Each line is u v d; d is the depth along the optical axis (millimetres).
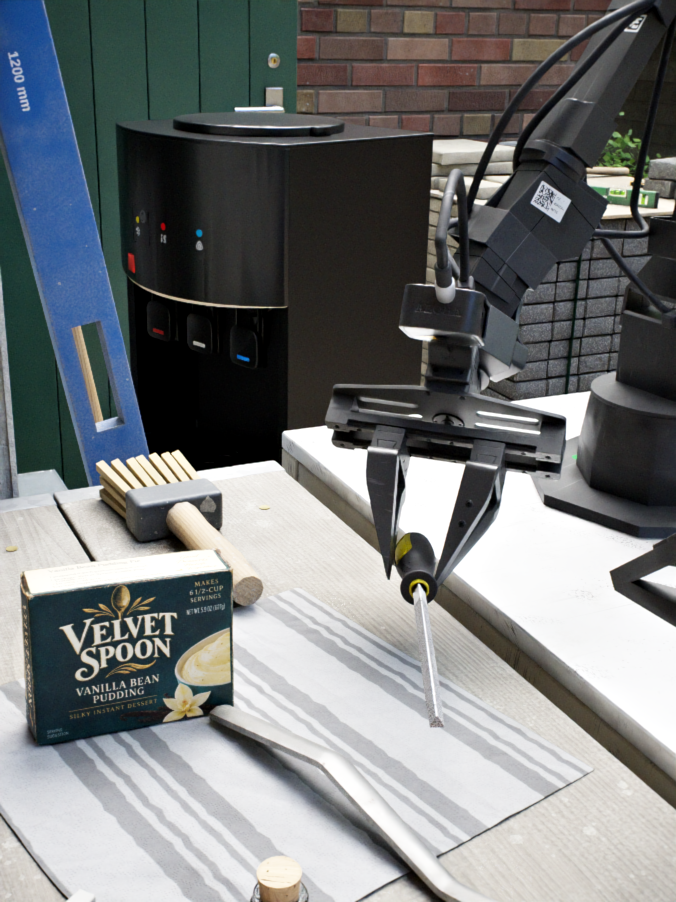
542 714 662
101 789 587
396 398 733
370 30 3441
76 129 2382
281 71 2545
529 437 708
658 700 650
